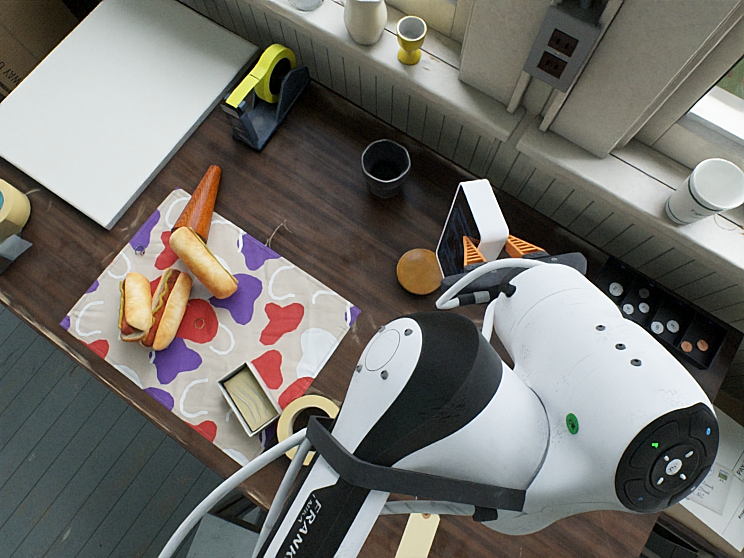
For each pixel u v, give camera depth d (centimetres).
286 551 27.8
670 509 97.2
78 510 149.0
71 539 146.7
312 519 27.6
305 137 100.5
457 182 97.5
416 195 96.8
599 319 31.8
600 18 57.3
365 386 29.2
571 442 28.9
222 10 114.4
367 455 27.2
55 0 125.5
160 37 105.5
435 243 94.0
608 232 97.7
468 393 26.9
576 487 27.9
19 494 150.3
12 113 100.5
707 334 85.5
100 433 155.2
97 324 89.9
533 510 30.2
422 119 103.3
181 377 87.1
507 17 66.2
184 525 33.8
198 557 95.0
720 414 102.1
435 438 27.0
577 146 79.2
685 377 27.4
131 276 87.2
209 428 84.7
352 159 99.1
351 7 77.6
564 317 33.7
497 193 96.8
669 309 86.8
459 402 26.7
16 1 118.8
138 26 106.4
